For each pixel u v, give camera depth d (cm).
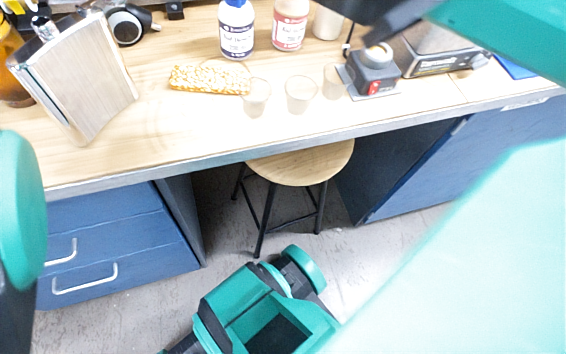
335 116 48.2
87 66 36.5
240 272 65.6
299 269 111.7
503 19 13.6
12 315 13.0
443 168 92.2
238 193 138.3
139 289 116.1
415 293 8.1
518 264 7.5
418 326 7.3
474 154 89.2
